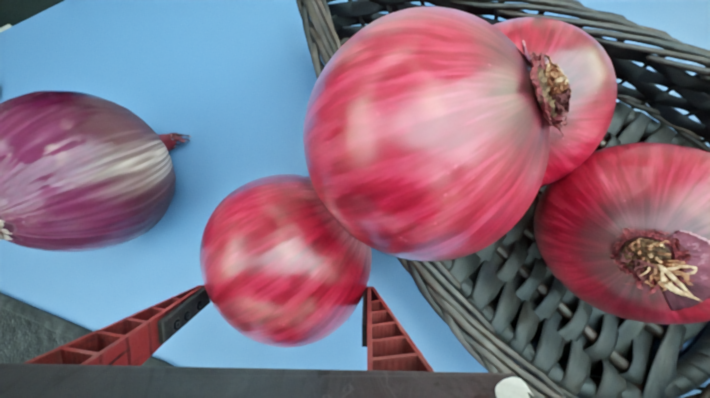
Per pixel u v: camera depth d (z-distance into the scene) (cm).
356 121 6.7
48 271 17.5
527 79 7.1
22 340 16.4
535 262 17.3
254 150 19.5
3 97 20.0
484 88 6.4
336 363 16.6
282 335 11.0
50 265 17.6
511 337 16.0
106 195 12.7
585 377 15.7
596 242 11.7
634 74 17.7
